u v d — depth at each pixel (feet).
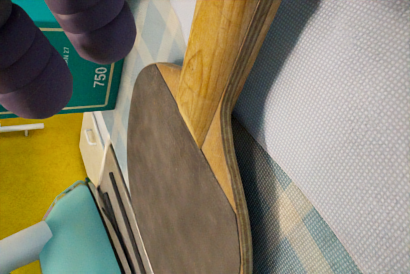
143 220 0.968
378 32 0.386
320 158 0.469
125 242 1.353
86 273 1.265
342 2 0.419
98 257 1.312
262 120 0.561
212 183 0.588
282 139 0.526
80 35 0.274
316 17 0.452
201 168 0.613
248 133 0.599
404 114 0.371
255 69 0.564
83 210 1.469
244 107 0.596
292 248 0.538
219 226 0.592
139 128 0.866
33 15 0.882
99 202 1.501
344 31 0.421
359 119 0.417
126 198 1.289
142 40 0.932
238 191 0.547
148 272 1.175
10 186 5.837
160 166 0.785
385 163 0.395
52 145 6.543
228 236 0.571
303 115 0.488
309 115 0.480
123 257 1.315
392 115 0.383
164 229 0.832
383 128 0.393
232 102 0.549
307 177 0.492
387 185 0.396
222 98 0.523
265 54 0.541
